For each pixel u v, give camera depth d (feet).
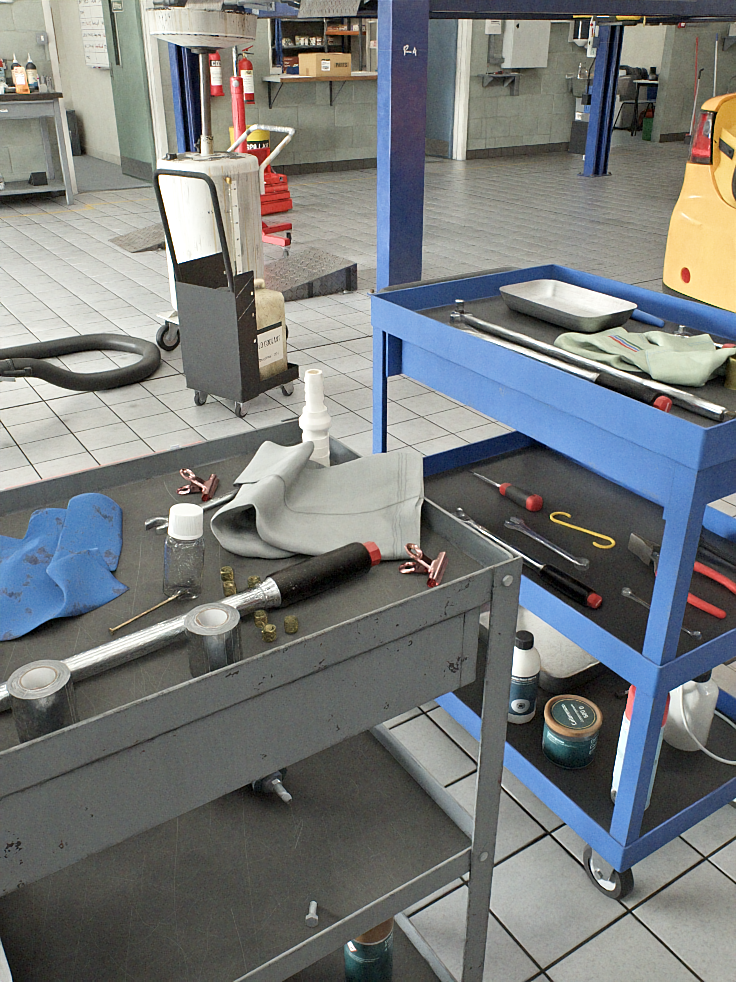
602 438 4.034
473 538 2.922
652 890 4.990
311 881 3.281
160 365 12.956
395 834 3.473
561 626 4.465
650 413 3.623
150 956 3.014
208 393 11.215
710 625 4.481
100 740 2.148
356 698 2.623
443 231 21.784
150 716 2.204
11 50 24.563
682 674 4.086
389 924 3.673
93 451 10.277
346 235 21.364
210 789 2.438
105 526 3.045
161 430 10.821
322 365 12.944
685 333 4.808
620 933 4.751
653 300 5.266
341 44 40.116
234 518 3.060
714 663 4.221
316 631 2.586
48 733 2.134
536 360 4.135
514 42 32.779
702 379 4.169
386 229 15.646
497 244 20.416
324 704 2.557
